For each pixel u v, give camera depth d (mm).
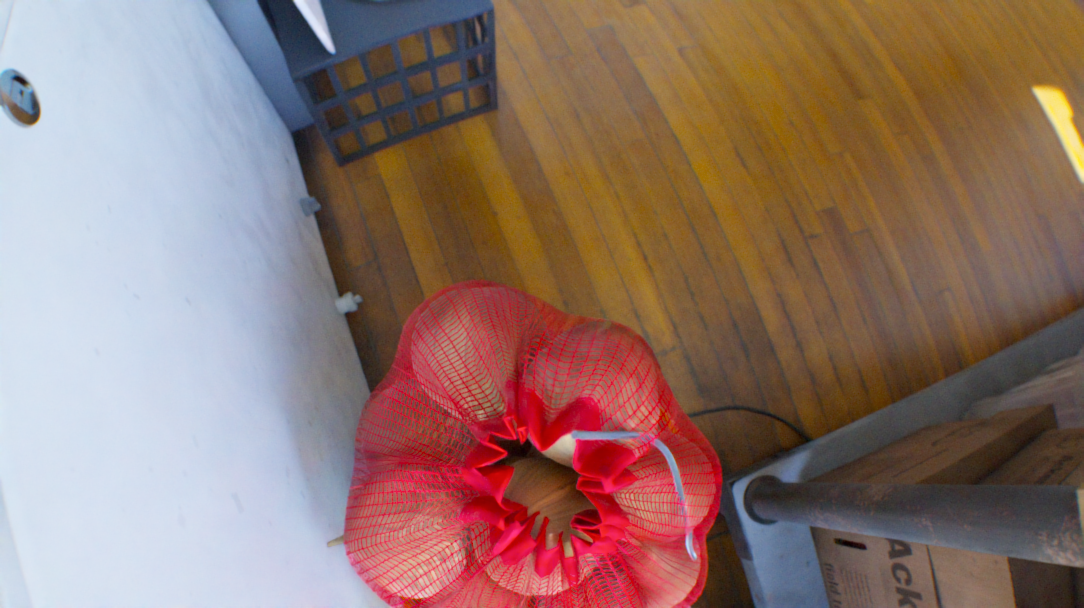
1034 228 925
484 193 932
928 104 937
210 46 512
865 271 923
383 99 942
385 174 936
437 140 937
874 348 917
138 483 225
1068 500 206
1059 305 917
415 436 377
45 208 191
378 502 346
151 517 227
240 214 491
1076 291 918
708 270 924
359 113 941
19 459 152
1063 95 942
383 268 929
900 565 474
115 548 194
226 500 306
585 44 944
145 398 251
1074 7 966
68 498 174
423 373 361
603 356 313
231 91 565
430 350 347
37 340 176
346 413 678
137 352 254
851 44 943
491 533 325
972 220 926
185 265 340
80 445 190
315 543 425
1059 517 209
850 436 668
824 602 660
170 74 375
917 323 918
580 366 305
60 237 201
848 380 915
